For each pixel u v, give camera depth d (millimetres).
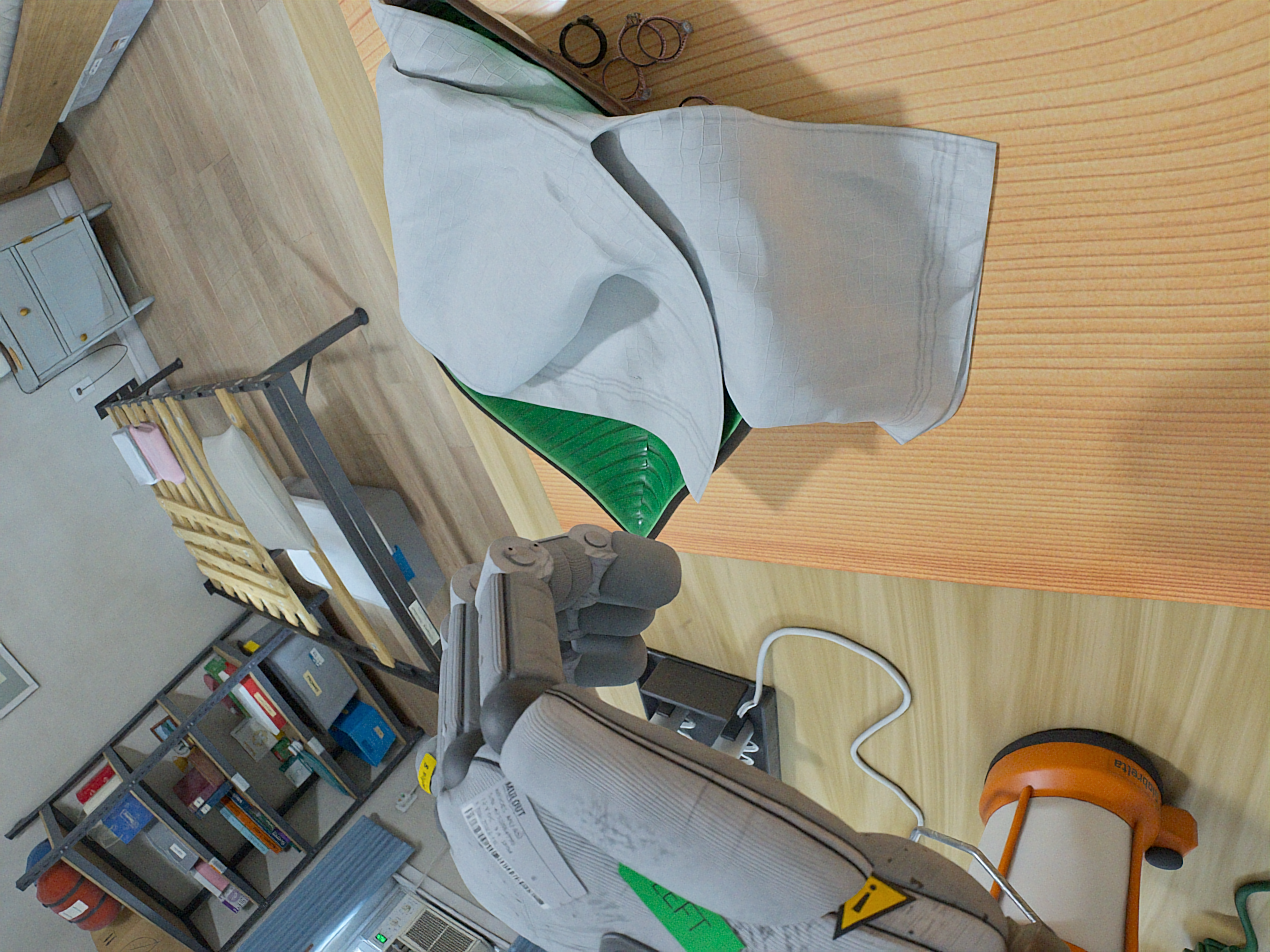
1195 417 231
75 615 2618
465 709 136
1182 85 177
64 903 2178
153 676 2920
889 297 263
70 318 2229
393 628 2968
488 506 1984
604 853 110
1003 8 193
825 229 250
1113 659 318
